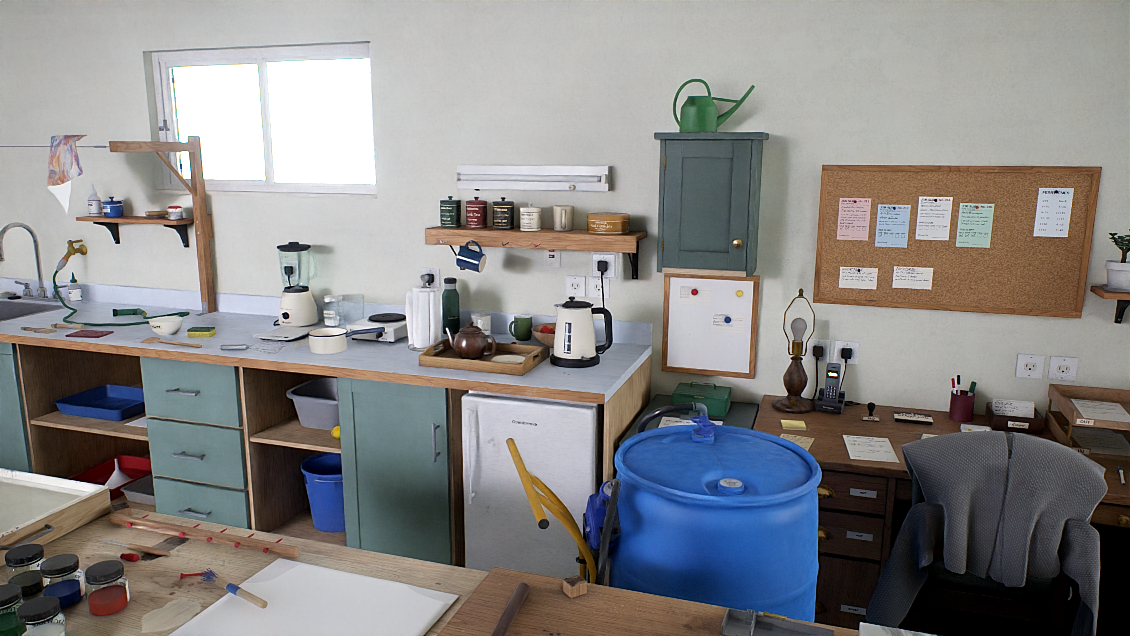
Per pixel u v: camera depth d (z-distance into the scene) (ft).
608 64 10.171
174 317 11.448
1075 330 9.088
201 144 12.255
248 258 12.494
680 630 4.465
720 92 9.808
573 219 10.708
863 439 8.727
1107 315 8.960
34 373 11.734
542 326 10.843
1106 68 8.525
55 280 13.863
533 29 10.388
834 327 9.913
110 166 13.006
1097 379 9.113
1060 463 7.012
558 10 10.239
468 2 10.593
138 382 13.526
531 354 9.442
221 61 12.180
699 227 9.594
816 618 8.563
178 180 12.858
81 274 13.648
